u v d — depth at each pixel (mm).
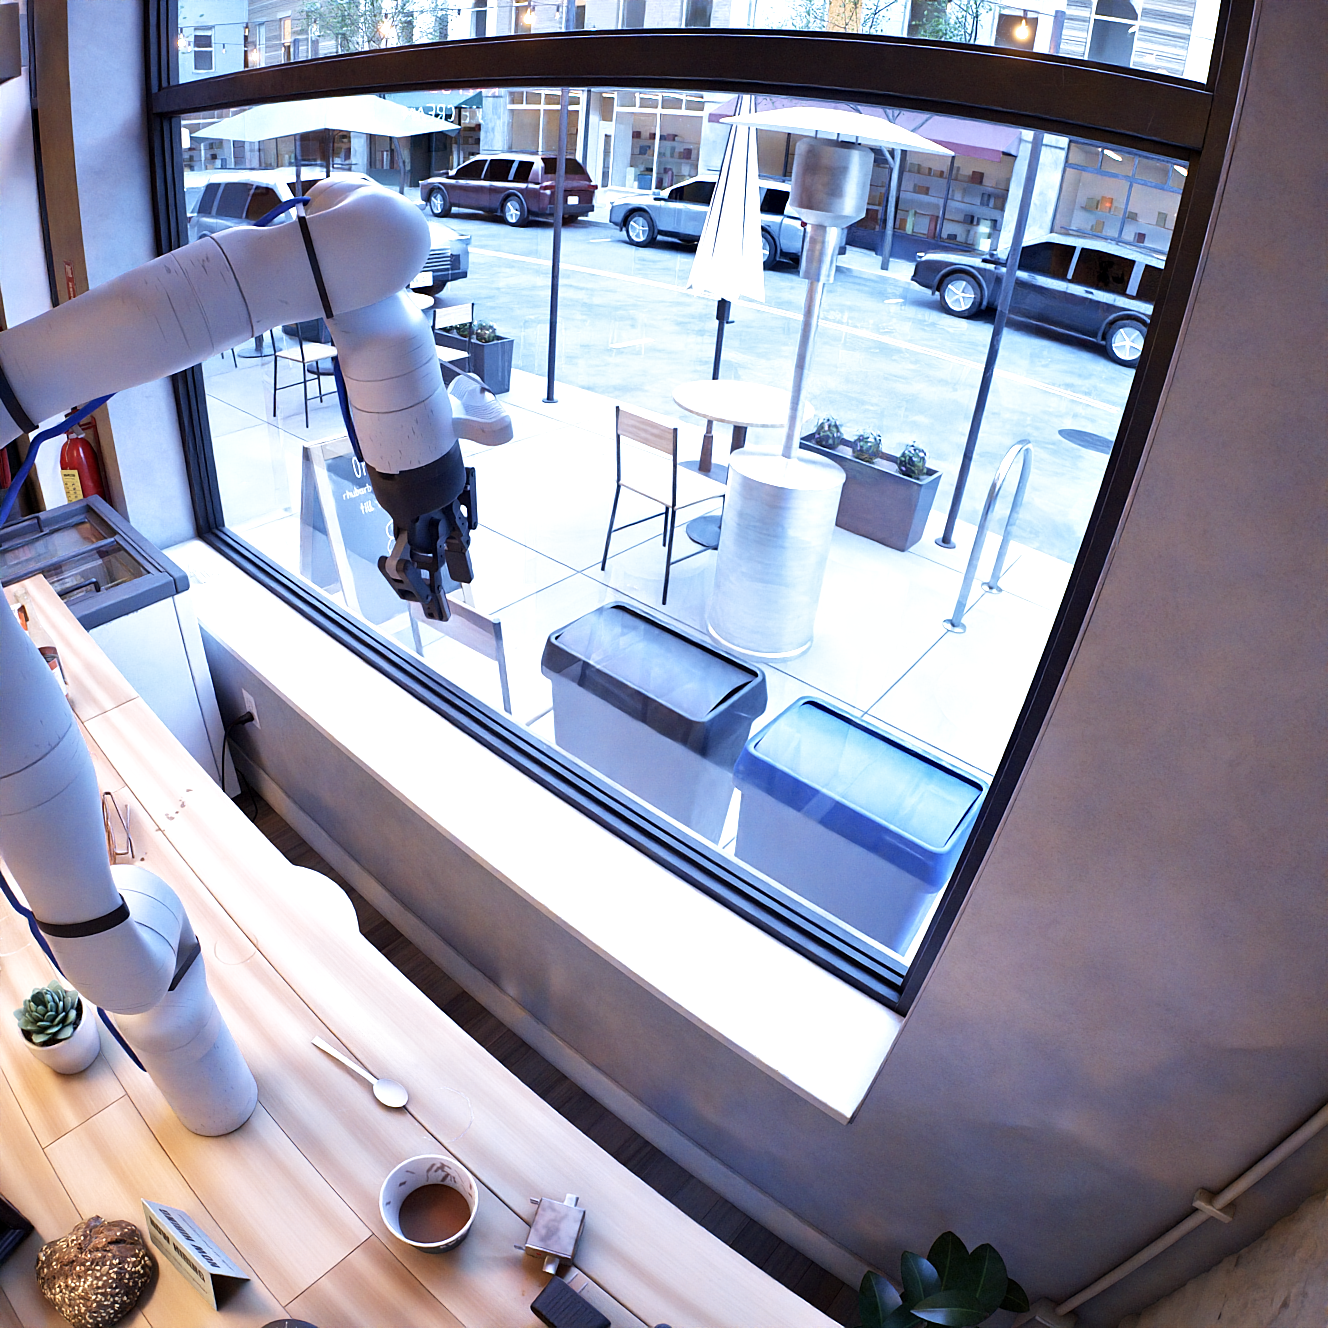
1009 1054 1009
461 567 754
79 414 461
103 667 1357
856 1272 1465
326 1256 652
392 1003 901
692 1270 683
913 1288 952
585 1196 738
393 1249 669
